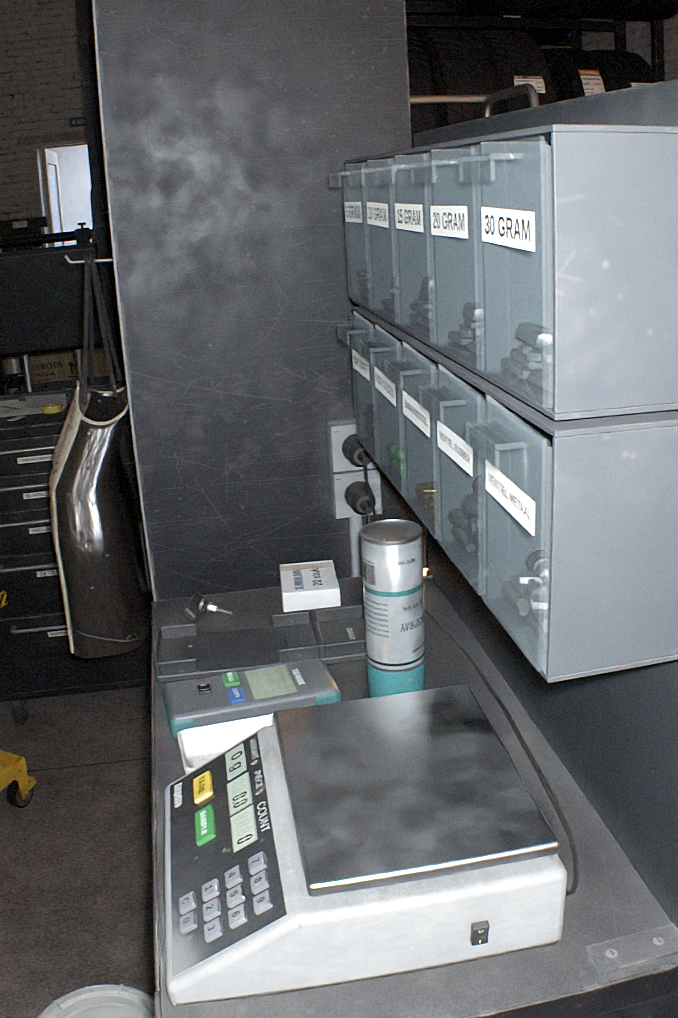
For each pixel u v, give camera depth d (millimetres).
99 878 2152
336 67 1188
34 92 7170
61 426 2492
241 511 1356
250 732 952
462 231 627
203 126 1182
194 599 1266
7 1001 1765
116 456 1496
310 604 1224
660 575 566
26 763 2632
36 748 2708
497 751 751
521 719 980
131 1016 1493
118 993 1516
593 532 547
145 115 1163
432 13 3146
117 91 1147
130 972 1856
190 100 1168
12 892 2098
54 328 2926
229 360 1286
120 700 2969
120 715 2881
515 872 638
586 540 548
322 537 1392
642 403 527
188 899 678
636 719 720
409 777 725
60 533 1464
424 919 624
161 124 1171
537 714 955
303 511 1374
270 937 609
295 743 780
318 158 1222
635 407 528
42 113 7236
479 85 2757
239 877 671
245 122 1190
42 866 2193
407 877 622
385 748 766
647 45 5169
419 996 631
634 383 523
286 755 763
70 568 1465
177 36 1138
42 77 7144
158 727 1002
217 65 1160
